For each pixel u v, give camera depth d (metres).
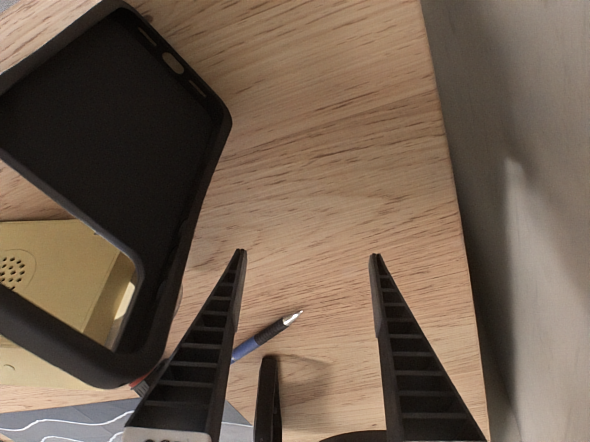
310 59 0.204
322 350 0.365
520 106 0.246
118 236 0.135
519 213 0.316
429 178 0.246
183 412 0.146
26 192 0.266
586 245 0.199
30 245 0.260
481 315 0.755
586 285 0.211
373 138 0.231
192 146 0.194
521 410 0.528
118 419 0.482
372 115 0.222
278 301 0.324
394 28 0.192
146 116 0.176
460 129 0.481
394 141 0.231
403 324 0.176
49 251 0.254
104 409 0.466
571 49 0.160
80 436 0.527
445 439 0.152
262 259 0.295
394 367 0.167
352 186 0.252
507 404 0.627
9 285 0.234
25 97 0.128
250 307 0.331
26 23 0.195
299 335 0.352
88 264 0.243
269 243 0.285
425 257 0.288
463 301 0.316
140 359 0.108
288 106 0.221
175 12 0.192
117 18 0.189
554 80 0.186
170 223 0.158
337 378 0.395
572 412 0.286
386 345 0.165
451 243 0.278
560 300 0.263
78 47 0.160
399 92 0.213
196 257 0.297
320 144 0.235
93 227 0.132
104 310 0.228
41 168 0.122
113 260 0.244
